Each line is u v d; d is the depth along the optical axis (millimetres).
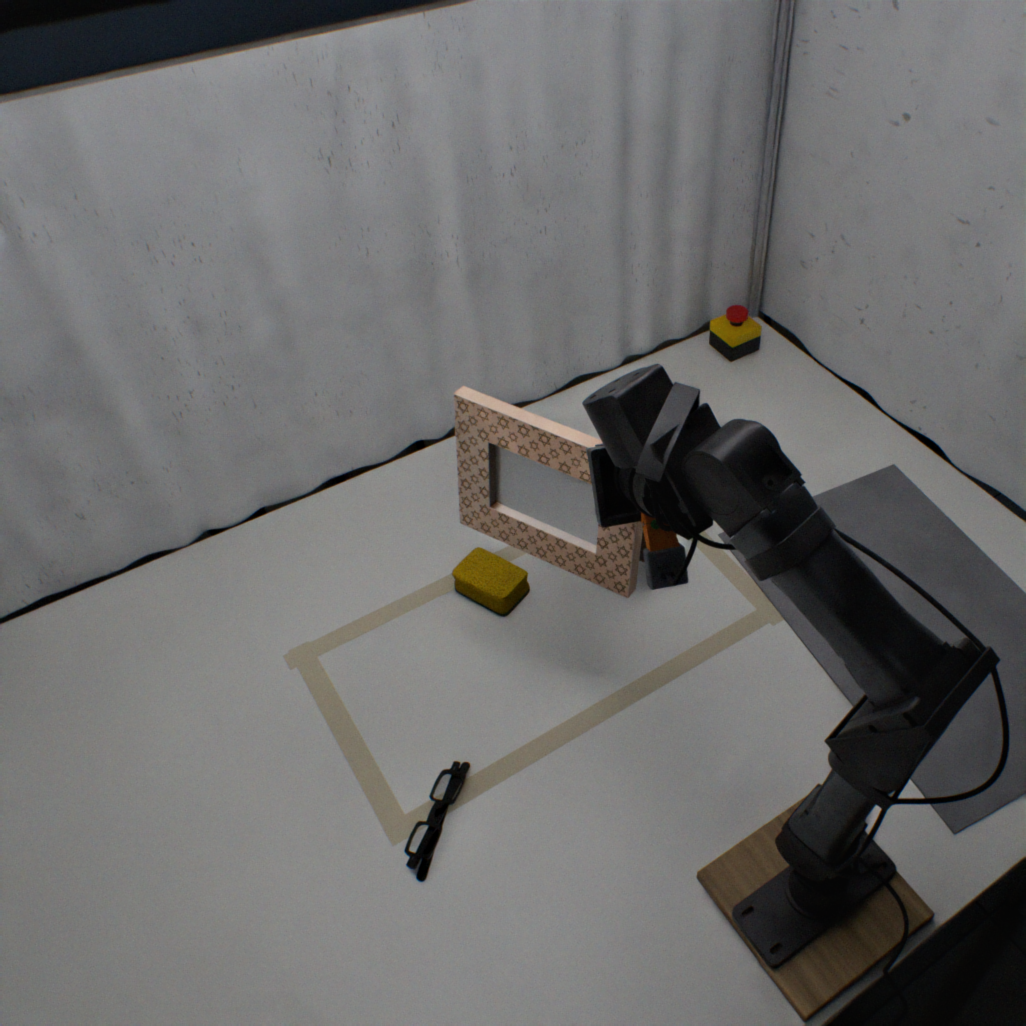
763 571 712
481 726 1206
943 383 1503
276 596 1340
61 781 1146
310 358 1336
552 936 1034
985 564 1398
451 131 1239
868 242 1491
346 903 1054
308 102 1117
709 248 1671
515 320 1511
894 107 1335
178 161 1076
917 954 1826
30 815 1116
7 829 1104
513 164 1328
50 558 1296
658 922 1046
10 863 1077
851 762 760
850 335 1624
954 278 1380
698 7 1346
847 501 1480
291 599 1337
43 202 1024
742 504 698
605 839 1109
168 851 1090
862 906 1045
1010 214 1265
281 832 1107
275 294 1243
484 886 1069
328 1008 981
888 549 1415
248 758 1170
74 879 1066
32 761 1163
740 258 1723
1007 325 1335
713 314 1794
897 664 683
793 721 1219
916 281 1446
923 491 1504
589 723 1212
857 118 1409
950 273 1381
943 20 1217
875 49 1327
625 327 1669
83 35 95
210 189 1113
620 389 726
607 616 1327
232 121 1079
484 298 1447
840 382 1683
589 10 1252
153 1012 976
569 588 1359
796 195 1600
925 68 1269
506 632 1305
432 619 1318
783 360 1723
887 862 1068
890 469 1530
